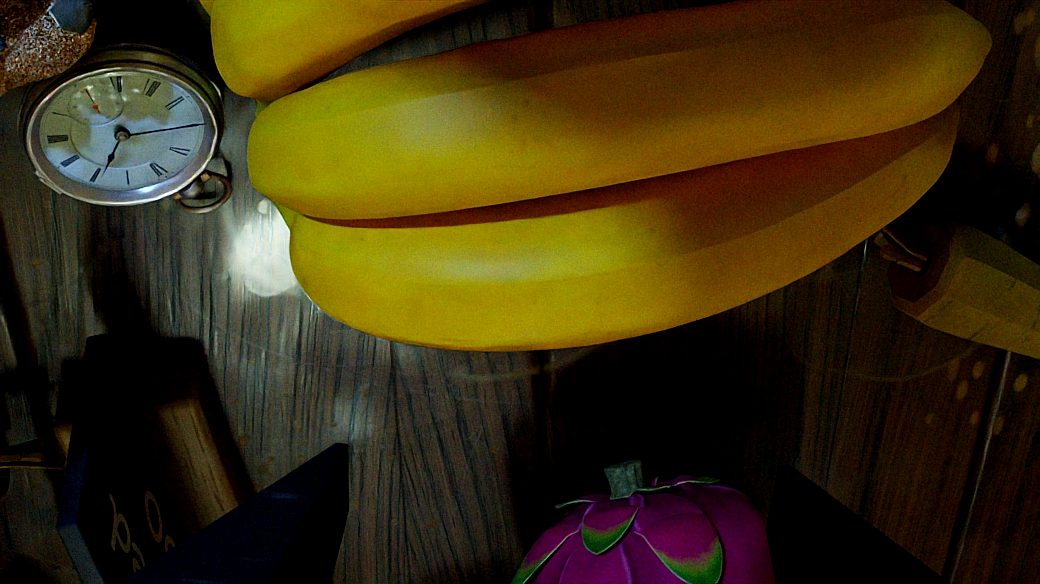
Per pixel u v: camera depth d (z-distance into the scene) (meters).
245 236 0.395
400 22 0.293
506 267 0.305
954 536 0.508
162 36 0.357
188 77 0.346
